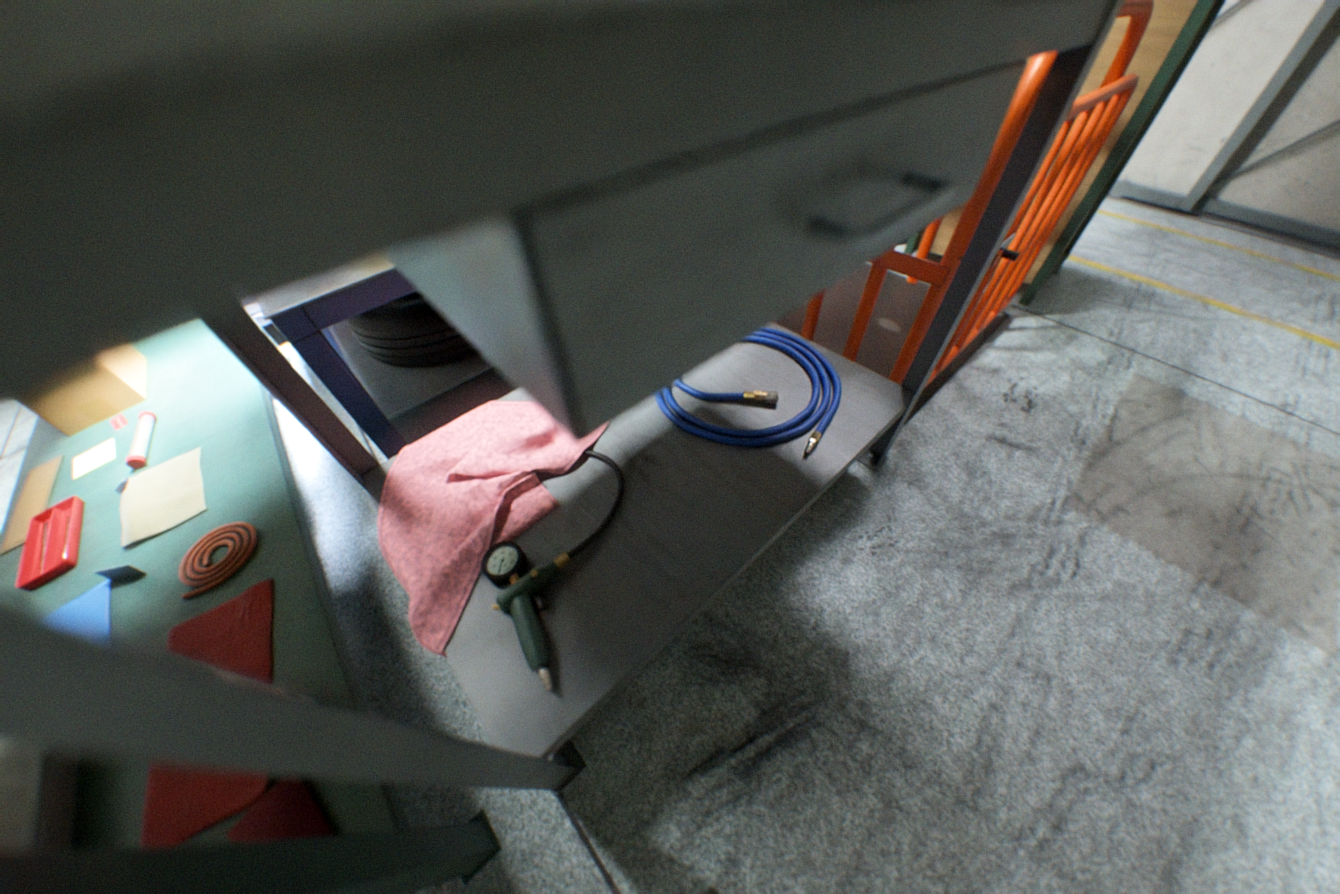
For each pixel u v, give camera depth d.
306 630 0.537
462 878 0.523
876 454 0.950
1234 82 1.458
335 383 0.768
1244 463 0.877
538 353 0.187
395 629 0.750
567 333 0.173
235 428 0.813
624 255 0.170
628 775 0.593
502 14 0.072
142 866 0.191
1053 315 1.282
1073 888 0.482
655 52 0.126
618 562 0.601
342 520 0.915
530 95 0.110
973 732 0.600
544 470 0.699
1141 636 0.666
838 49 0.174
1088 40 0.379
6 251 0.066
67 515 0.684
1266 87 1.386
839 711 0.631
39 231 0.068
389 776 0.251
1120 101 0.855
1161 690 0.613
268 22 0.055
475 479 0.694
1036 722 0.602
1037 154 0.494
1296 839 0.482
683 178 0.168
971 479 0.895
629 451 0.739
